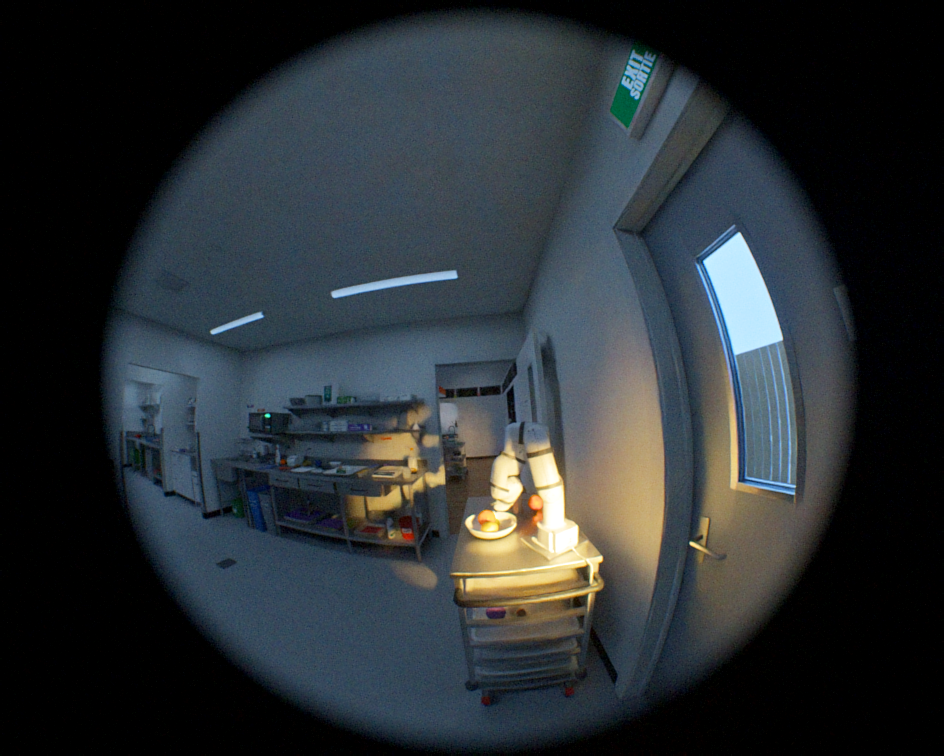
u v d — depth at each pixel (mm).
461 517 2989
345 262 1533
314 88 353
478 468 6197
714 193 317
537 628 642
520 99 547
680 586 461
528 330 2562
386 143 707
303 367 2793
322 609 1022
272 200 803
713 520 416
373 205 1071
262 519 1946
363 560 1796
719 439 443
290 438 2551
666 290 617
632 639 483
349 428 2411
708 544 409
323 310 2202
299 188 804
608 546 860
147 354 1182
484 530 842
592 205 796
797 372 220
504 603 522
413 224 1285
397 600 1281
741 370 2242
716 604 297
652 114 302
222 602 679
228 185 578
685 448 549
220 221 751
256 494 1963
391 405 2646
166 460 1913
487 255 1687
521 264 1822
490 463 6772
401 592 1384
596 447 1066
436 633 977
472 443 7701
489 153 830
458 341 2766
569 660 572
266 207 828
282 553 1597
